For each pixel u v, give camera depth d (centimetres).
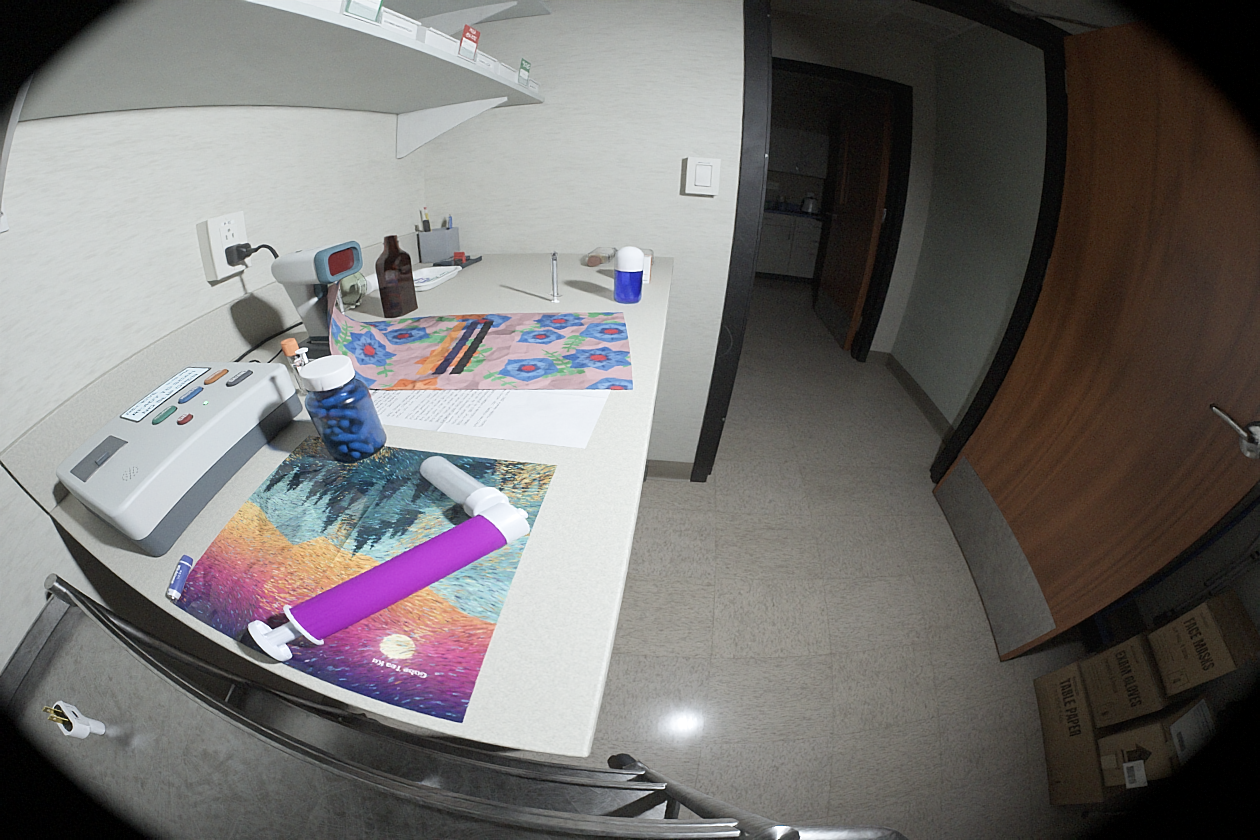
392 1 33.3
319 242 64.7
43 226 12.4
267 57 17.7
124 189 20.8
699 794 21.2
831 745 61.1
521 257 99.4
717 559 122.0
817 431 181.9
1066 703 43.1
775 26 112.2
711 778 56.2
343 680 15.1
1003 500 101.2
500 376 44.6
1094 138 39.9
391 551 24.2
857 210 224.3
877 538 126.3
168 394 29.1
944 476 137.8
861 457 165.7
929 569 111.5
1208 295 27.8
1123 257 49.9
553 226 99.5
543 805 26.8
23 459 15.0
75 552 20.5
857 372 235.5
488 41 60.4
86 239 19.1
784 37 117.2
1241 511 33.1
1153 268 41.4
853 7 80.7
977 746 47.4
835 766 54.5
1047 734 40.1
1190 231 26.8
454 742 63.0
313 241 63.0
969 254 149.2
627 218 96.6
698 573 117.3
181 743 8.6
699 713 75.2
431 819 10.0
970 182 130.9
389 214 83.3
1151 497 44.7
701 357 121.0
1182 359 38.3
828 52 119.4
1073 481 72.6
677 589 112.2
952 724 57.5
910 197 174.2
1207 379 31.6
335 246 38.1
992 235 128.2
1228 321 24.1
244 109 30.7
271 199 48.1
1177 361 39.8
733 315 110.2
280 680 50.6
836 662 85.8
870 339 237.3
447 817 10.5
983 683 67.2
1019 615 75.0
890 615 97.7
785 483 152.4
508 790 28.6
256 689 33.1
